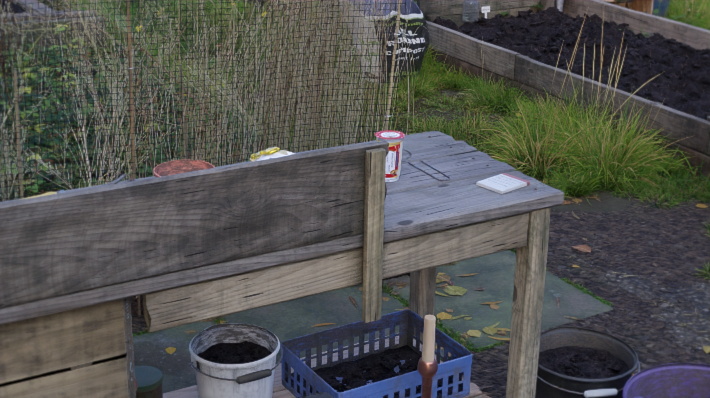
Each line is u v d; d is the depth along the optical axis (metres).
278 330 3.843
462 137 5.731
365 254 2.494
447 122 6.023
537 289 2.829
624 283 4.241
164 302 2.317
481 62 6.554
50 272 2.153
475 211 2.638
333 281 2.512
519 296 2.844
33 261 2.130
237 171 2.286
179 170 2.588
